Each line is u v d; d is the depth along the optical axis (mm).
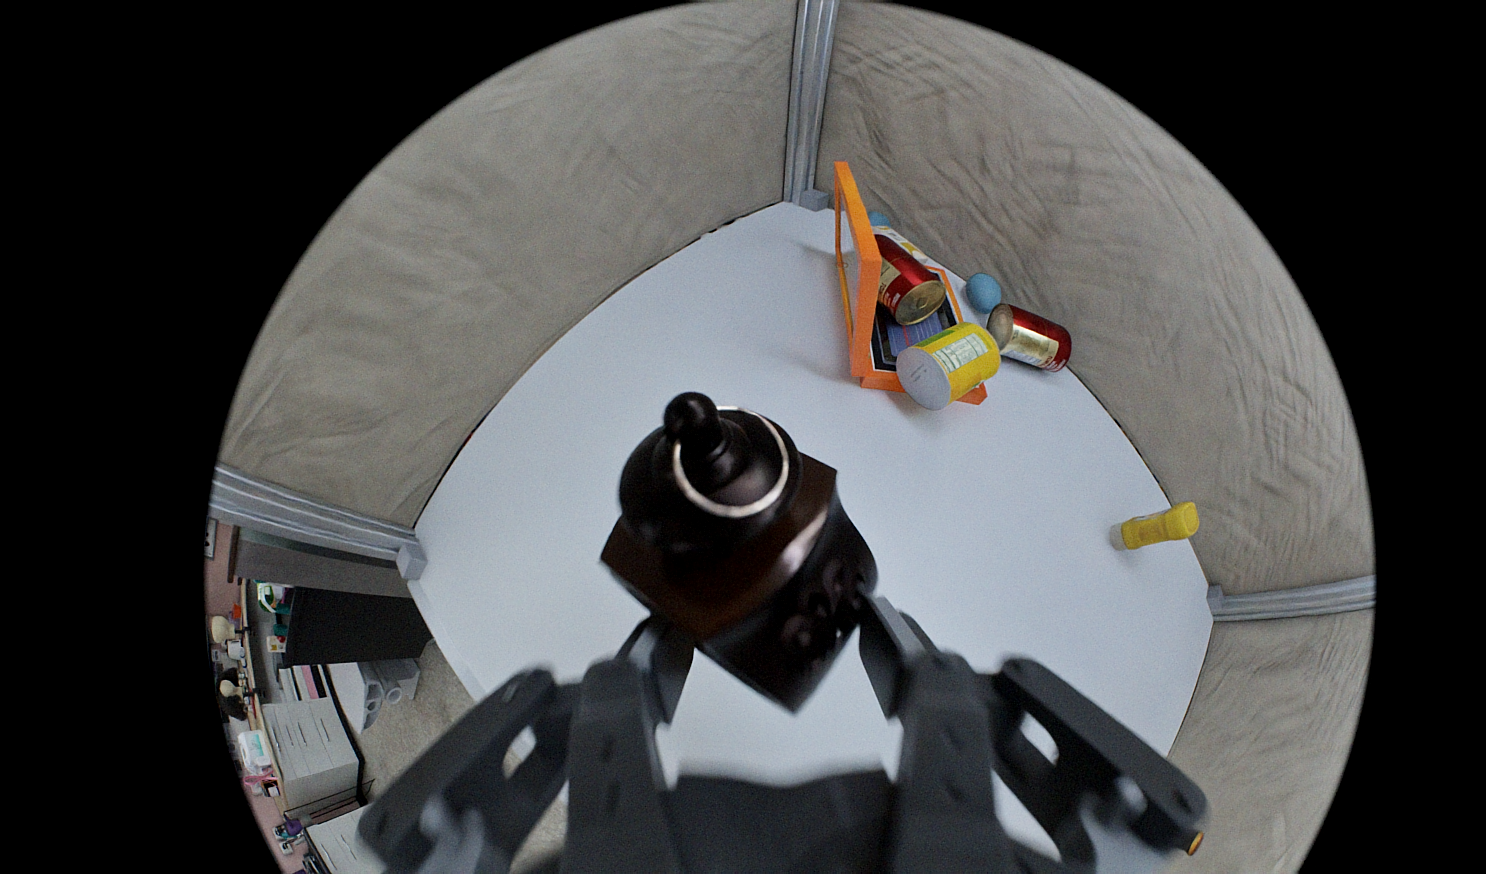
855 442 376
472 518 344
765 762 339
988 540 374
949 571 368
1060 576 376
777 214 419
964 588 367
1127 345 292
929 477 377
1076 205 166
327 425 117
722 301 389
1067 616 372
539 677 62
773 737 342
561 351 372
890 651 85
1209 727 299
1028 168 161
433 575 333
